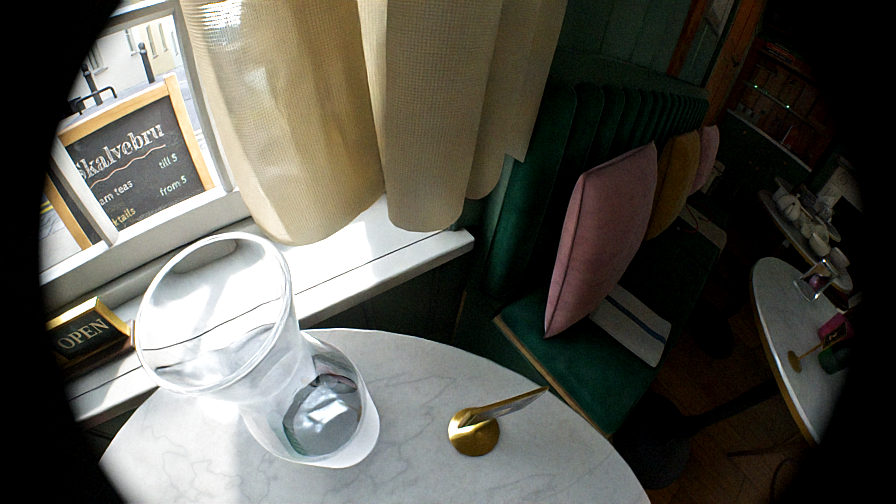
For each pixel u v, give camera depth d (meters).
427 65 0.176
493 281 0.641
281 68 0.150
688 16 0.576
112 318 0.266
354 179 0.275
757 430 0.814
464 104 0.211
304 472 0.187
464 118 0.222
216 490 0.153
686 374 1.042
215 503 0.145
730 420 0.868
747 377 1.020
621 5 0.418
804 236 0.663
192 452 0.167
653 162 0.536
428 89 0.190
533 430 0.239
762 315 0.366
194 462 0.162
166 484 0.138
